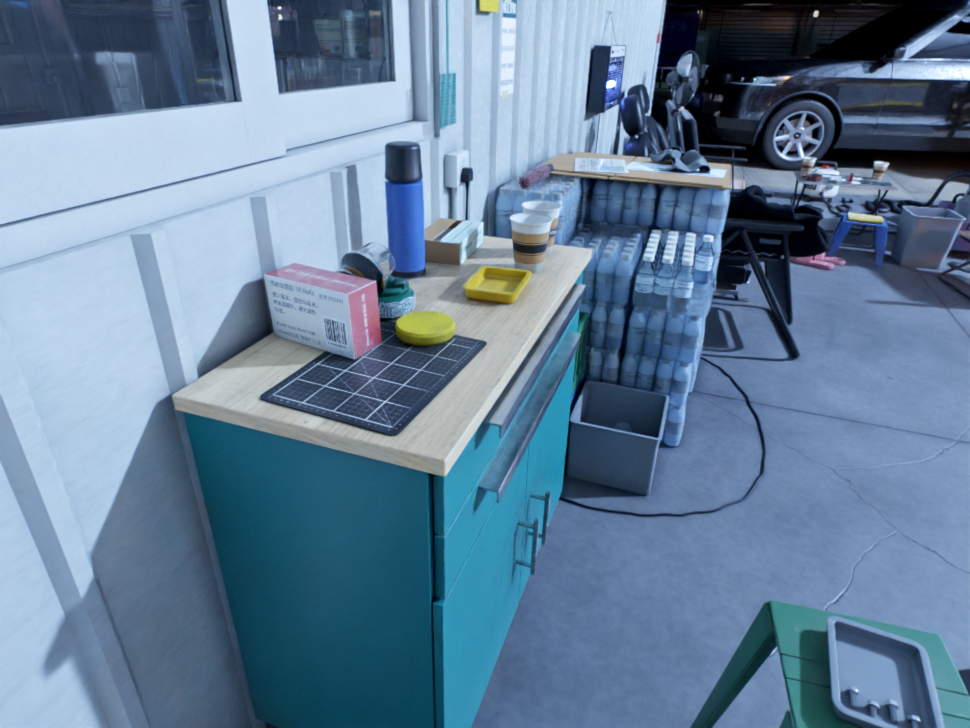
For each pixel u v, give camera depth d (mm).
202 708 1075
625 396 2106
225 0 878
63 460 741
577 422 1898
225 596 1069
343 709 1079
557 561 1684
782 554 1727
